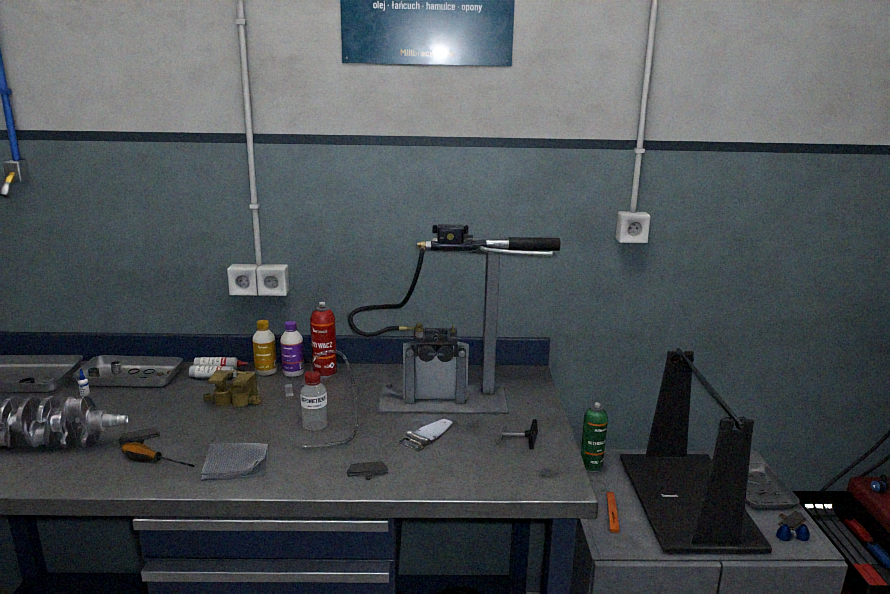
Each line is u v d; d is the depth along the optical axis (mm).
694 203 1828
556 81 1720
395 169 1785
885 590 1615
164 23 1659
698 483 1856
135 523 1334
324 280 1880
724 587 1604
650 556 1606
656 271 1889
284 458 1465
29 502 1318
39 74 1692
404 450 1504
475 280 1888
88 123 1733
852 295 1923
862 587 1636
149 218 1815
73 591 2028
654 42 1694
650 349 1966
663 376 1893
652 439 1956
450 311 1917
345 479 1396
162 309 1900
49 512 1326
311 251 1853
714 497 1576
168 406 1671
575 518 1388
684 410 1927
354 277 1879
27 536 2022
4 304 1887
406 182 1796
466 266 1875
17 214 1805
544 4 1661
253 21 1662
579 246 1862
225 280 1875
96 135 1742
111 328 1915
